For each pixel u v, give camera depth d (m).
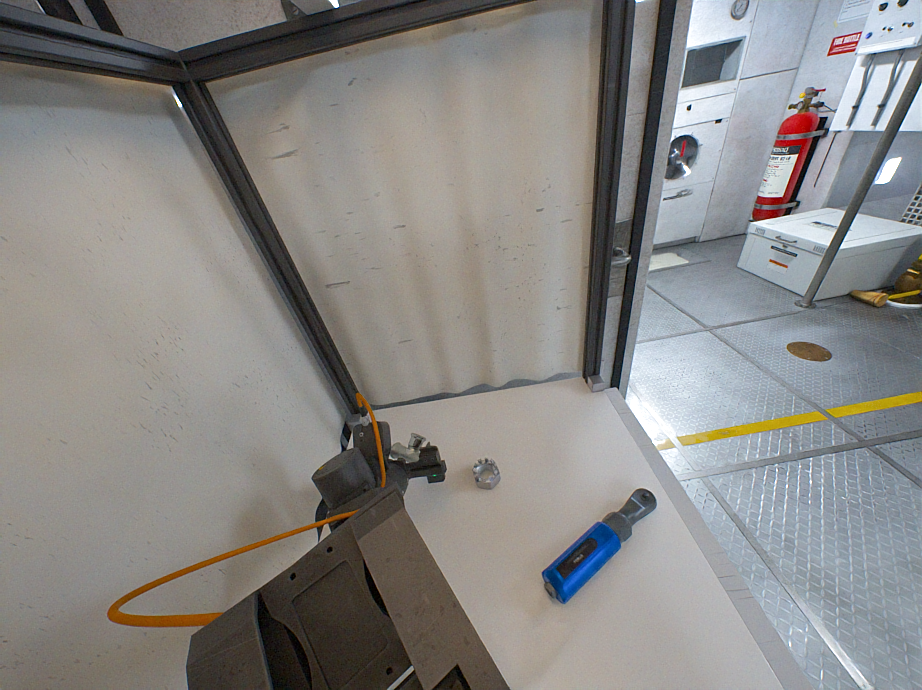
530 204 0.542
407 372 0.749
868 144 3.091
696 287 2.418
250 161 0.492
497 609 0.424
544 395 0.728
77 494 0.256
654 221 0.732
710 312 2.135
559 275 0.627
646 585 0.416
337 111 0.457
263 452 0.487
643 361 1.872
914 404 1.344
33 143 0.268
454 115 0.469
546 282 0.626
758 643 0.355
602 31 0.403
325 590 0.127
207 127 0.425
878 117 1.788
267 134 0.471
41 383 0.248
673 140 2.601
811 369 1.599
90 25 0.485
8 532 0.213
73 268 0.285
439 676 0.099
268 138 0.474
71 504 0.249
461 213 0.556
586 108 0.471
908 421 1.290
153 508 0.317
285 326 0.603
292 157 0.489
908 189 2.977
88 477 0.268
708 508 1.175
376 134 0.480
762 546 1.050
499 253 0.599
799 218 2.255
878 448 1.228
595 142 0.496
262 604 0.123
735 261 2.634
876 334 1.706
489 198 0.539
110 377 0.289
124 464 0.298
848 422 1.338
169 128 0.414
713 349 1.846
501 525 0.513
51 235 0.273
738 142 2.576
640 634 0.379
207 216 0.456
